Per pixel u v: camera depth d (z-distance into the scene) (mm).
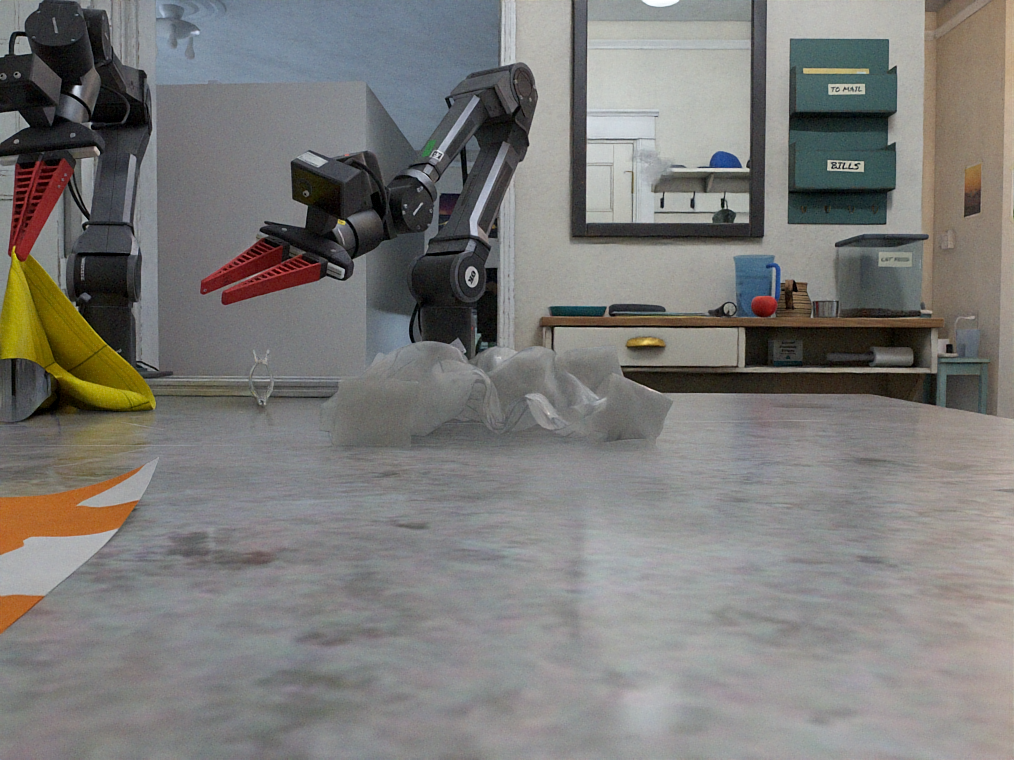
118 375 922
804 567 290
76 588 262
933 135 5070
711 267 2505
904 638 221
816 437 668
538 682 193
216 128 3190
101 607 244
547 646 216
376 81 6525
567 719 174
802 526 353
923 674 197
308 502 401
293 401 1015
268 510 382
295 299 3204
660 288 2511
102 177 1209
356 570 285
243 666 201
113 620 233
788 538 332
